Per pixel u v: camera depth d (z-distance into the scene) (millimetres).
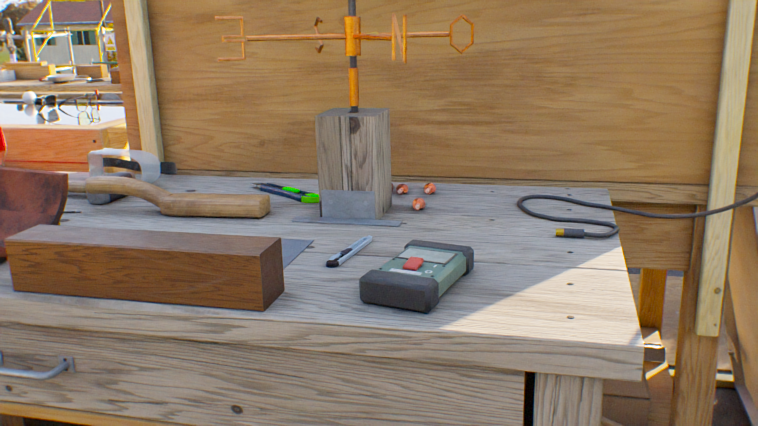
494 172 1451
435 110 1446
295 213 1210
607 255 963
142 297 849
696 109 1324
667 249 1445
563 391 753
